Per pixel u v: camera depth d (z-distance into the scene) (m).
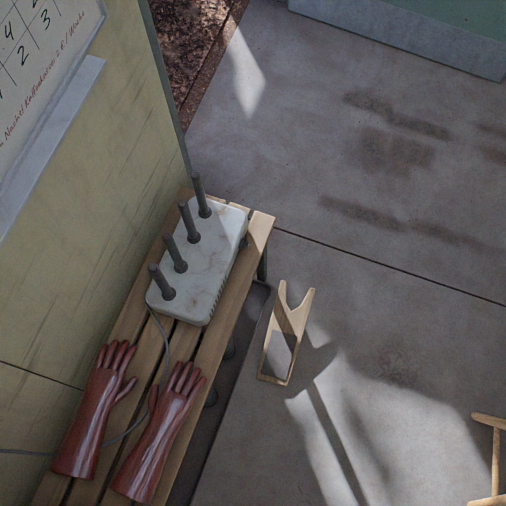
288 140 2.485
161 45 2.615
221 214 1.774
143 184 1.711
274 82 2.588
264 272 2.133
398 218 2.386
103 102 1.305
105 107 1.322
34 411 1.489
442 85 2.641
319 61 2.645
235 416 2.064
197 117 2.497
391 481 2.020
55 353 1.498
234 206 1.877
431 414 2.111
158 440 1.552
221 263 1.717
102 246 1.566
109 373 1.621
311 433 2.060
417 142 2.524
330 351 2.170
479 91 2.643
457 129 2.561
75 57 1.109
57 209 1.261
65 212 1.301
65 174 1.245
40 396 1.495
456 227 2.389
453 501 2.010
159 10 2.687
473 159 2.511
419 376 2.158
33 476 1.625
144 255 1.933
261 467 2.009
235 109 2.524
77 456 1.512
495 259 2.349
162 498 1.555
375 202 2.406
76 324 1.568
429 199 2.427
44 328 1.389
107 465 1.576
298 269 2.278
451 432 2.093
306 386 2.118
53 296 1.380
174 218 1.848
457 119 2.580
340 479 2.012
